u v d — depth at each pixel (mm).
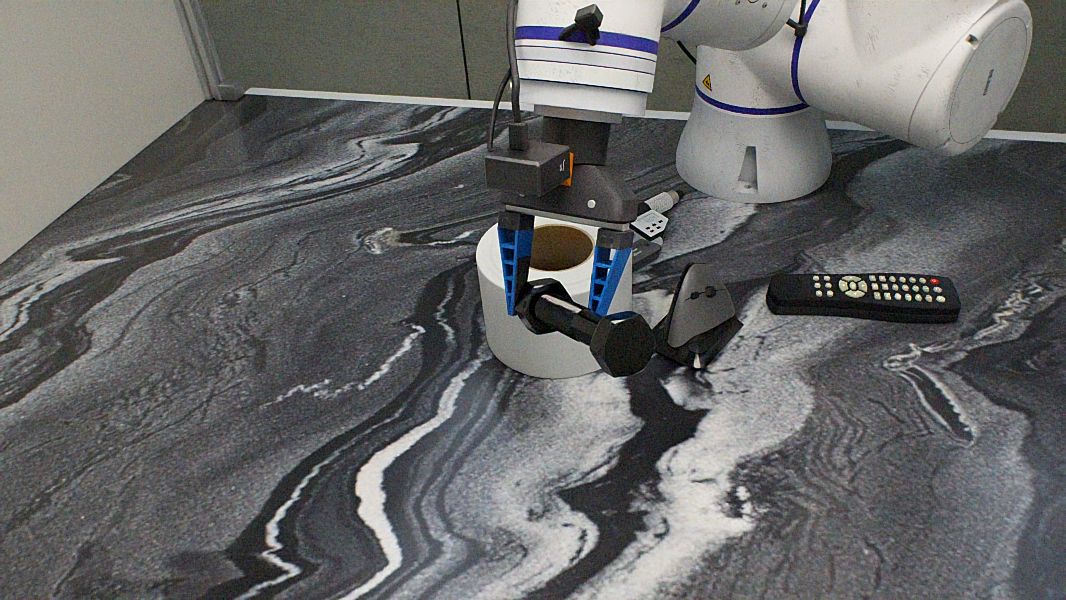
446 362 883
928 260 955
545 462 769
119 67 1249
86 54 1187
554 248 893
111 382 898
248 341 934
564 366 840
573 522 716
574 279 801
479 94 2100
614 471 755
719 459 756
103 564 719
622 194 595
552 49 560
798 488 726
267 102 1415
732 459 755
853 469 737
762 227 1029
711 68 1023
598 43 553
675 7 600
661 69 1948
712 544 689
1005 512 692
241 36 2160
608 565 681
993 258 949
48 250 1110
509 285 654
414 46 2062
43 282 1053
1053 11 1681
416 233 1075
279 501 757
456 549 704
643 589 662
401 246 1055
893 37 824
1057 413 768
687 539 694
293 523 737
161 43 1326
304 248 1068
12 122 1086
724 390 822
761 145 1039
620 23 554
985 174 1082
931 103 816
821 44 889
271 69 2199
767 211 1054
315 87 2201
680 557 682
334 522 735
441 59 2066
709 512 713
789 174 1052
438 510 736
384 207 1130
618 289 816
